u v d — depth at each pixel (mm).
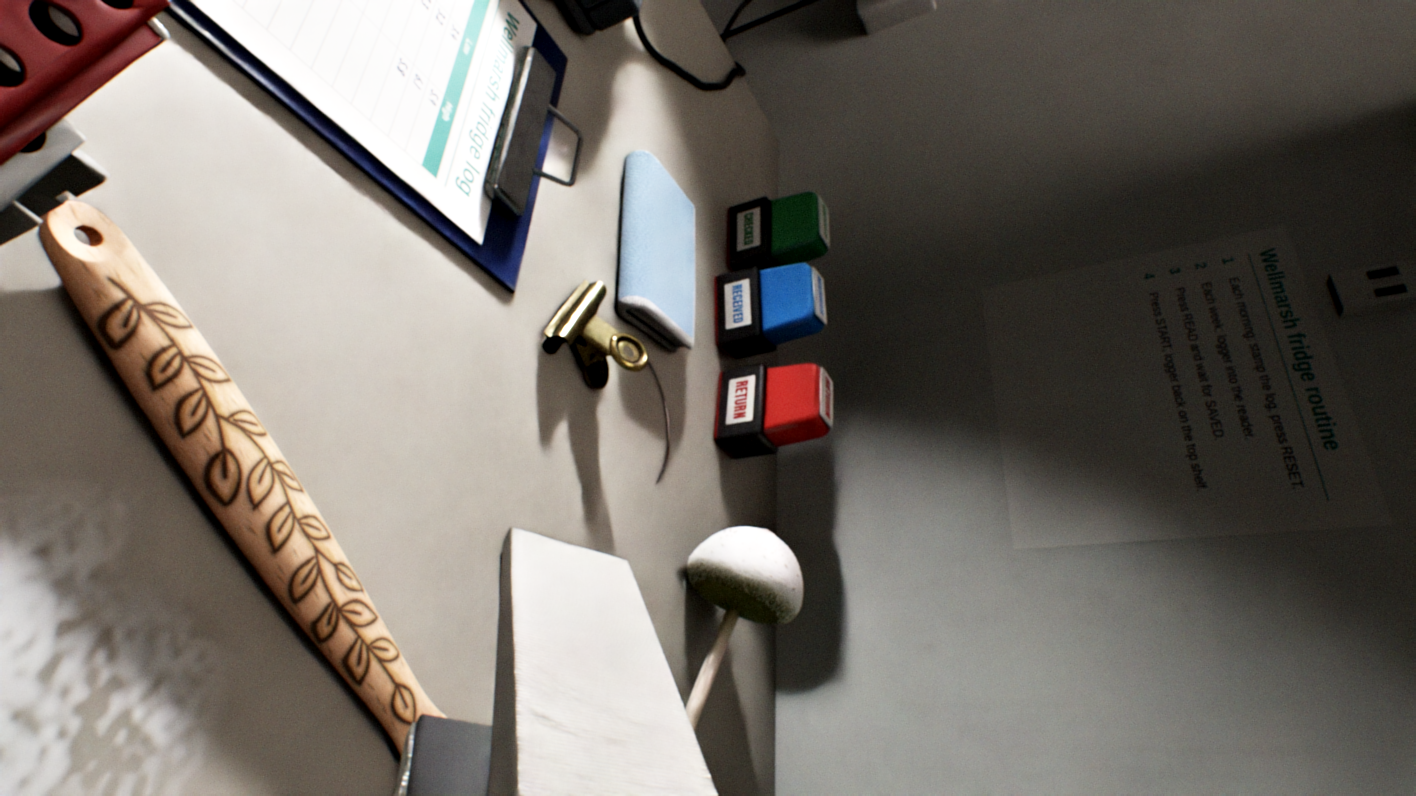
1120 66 615
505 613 72
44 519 177
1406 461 421
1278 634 415
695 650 440
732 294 543
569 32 430
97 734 179
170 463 203
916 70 719
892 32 756
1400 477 419
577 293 380
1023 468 516
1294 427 452
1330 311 470
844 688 511
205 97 229
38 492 176
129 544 191
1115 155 584
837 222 686
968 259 606
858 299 639
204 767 198
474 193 326
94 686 180
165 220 213
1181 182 550
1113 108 602
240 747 207
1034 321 556
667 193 464
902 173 674
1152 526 465
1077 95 623
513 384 335
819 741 504
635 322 434
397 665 244
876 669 506
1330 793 379
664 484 440
